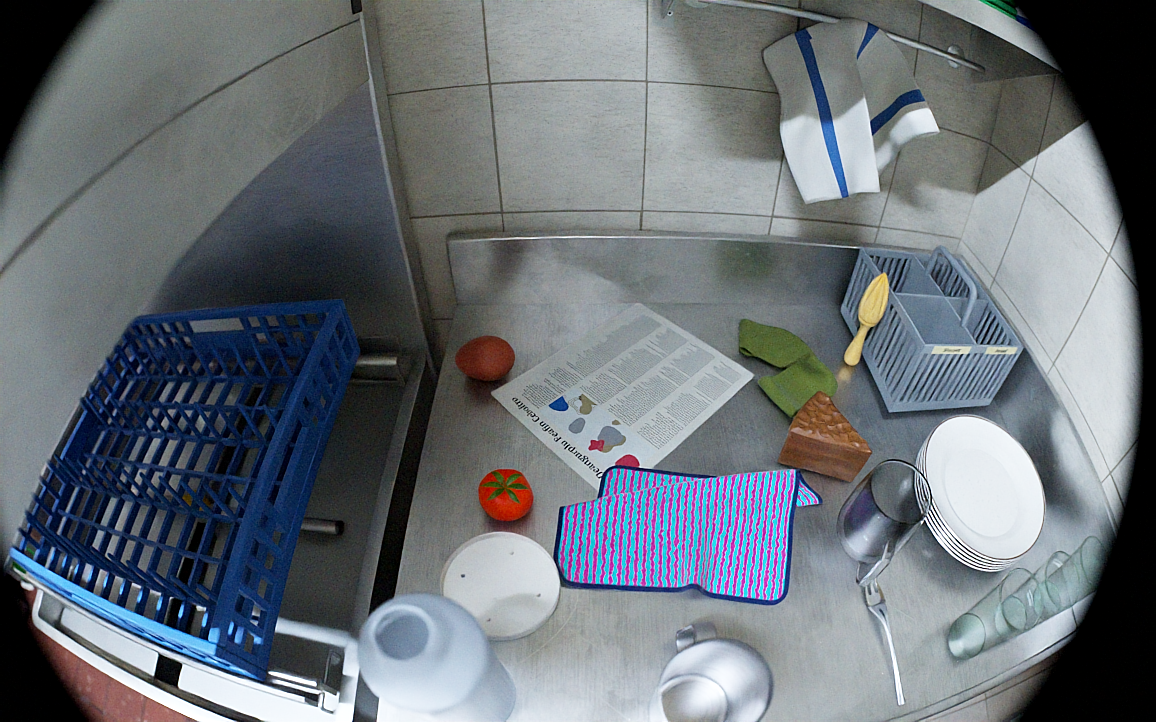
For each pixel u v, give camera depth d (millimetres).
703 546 514
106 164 182
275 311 697
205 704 460
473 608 483
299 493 557
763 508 543
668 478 590
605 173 708
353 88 496
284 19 329
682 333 763
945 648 390
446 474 608
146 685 420
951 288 715
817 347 735
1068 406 456
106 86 164
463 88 620
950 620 412
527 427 652
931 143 607
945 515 466
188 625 665
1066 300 456
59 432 161
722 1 466
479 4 536
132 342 751
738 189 711
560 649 456
